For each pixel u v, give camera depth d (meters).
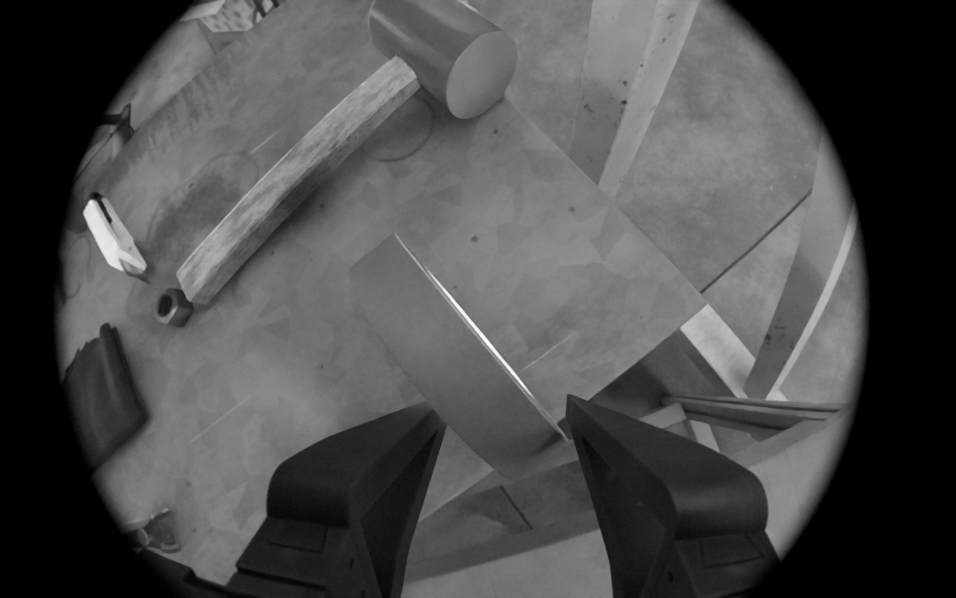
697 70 0.971
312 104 0.294
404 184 0.261
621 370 0.210
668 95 0.971
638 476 0.074
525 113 1.040
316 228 0.268
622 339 0.214
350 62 0.296
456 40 0.203
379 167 0.268
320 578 0.056
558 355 0.219
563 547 0.317
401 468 0.093
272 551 0.061
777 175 0.871
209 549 0.234
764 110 0.910
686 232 0.891
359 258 0.256
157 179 0.316
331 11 0.317
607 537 0.093
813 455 0.287
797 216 0.842
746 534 0.056
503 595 0.317
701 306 0.209
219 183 0.297
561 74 1.046
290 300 0.260
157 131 0.333
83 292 0.312
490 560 0.327
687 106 0.955
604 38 0.355
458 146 0.259
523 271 0.233
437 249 0.246
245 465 0.242
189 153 0.313
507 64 0.233
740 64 0.950
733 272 0.850
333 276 0.257
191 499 0.244
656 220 0.911
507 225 0.241
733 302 0.838
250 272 0.271
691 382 0.823
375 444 0.087
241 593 0.053
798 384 0.770
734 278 0.847
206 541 0.236
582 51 1.050
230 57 0.333
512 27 1.115
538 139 0.249
